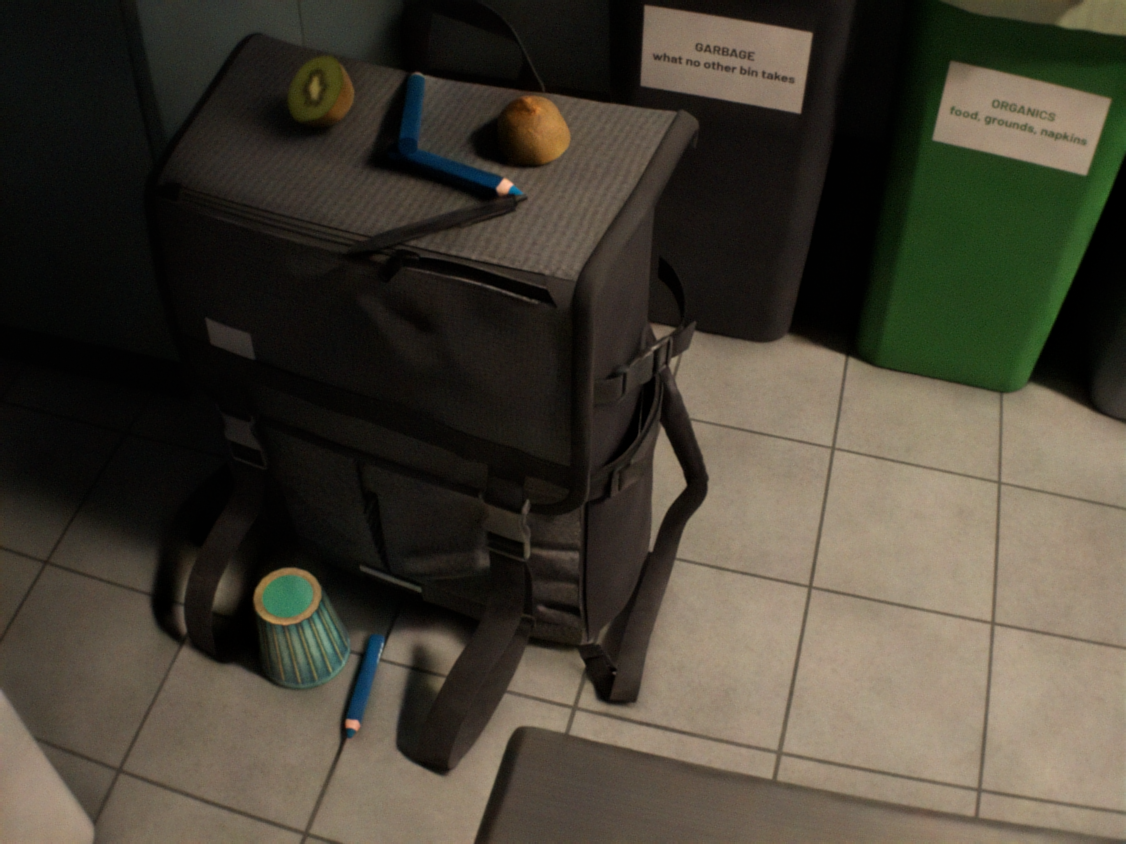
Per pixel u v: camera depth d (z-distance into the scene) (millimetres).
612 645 1184
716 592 1230
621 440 1034
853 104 1589
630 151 868
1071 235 1230
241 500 1112
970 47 1097
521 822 164
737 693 1149
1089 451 1374
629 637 1151
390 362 906
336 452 1026
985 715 1132
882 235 1320
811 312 1523
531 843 162
